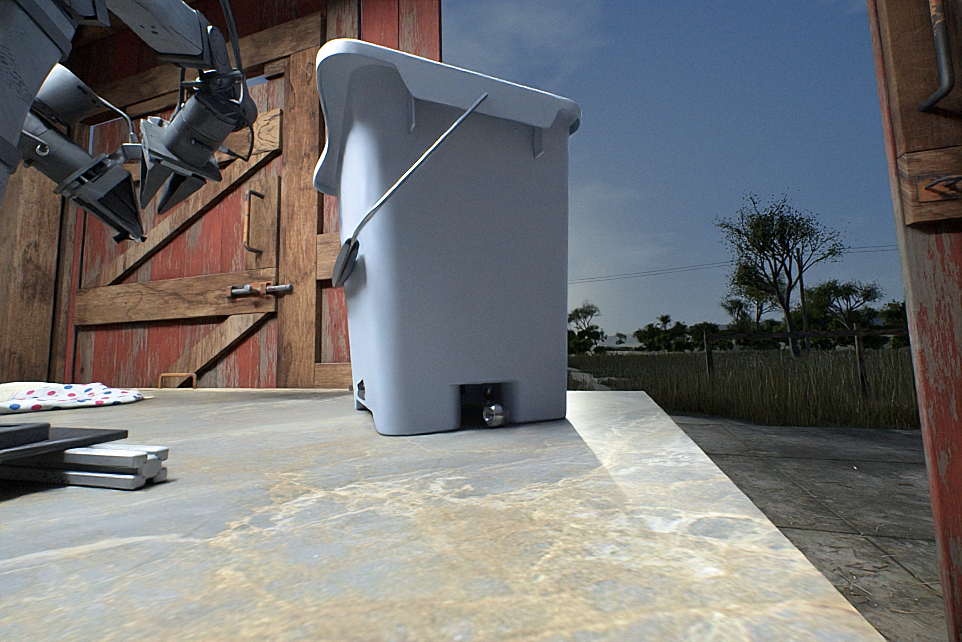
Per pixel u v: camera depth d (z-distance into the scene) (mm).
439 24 1111
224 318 1255
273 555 150
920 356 729
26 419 539
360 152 373
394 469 259
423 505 196
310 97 1194
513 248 415
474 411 505
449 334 383
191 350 1256
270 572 138
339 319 1123
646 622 108
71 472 243
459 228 392
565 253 445
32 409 611
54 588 132
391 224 366
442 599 121
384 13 1167
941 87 688
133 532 174
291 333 1140
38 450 234
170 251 1356
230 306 1219
